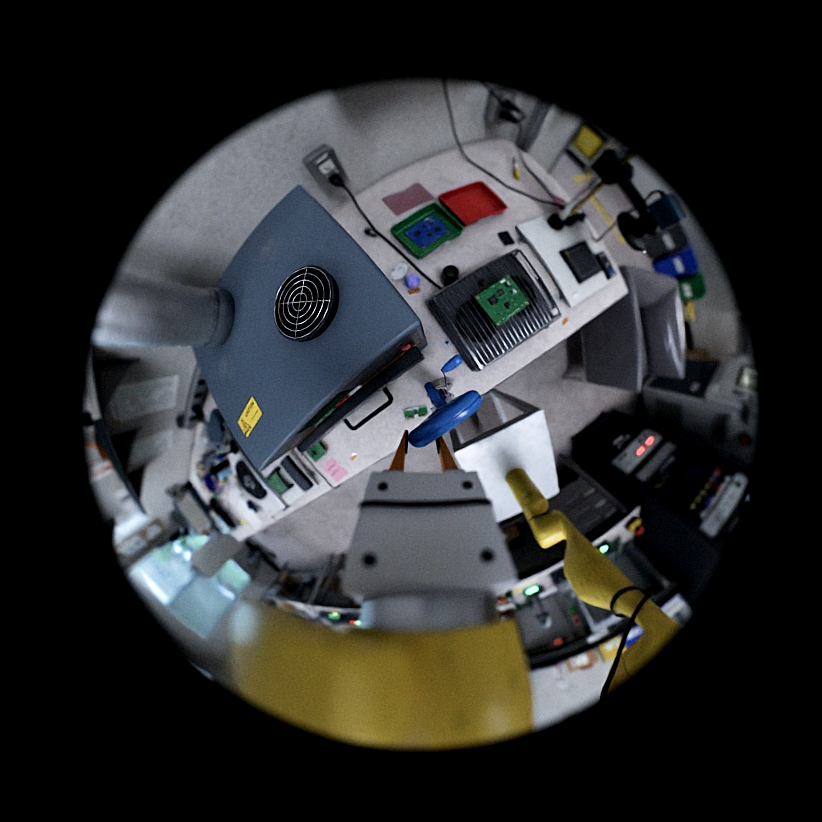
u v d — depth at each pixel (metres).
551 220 0.265
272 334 0.201
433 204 0.297
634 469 0.713
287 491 0.599
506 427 0.613
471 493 0.098
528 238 0.309
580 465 1.308
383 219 0.335
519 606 0.820
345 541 1.996
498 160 0.228
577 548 0.231
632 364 0.557
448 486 0.104
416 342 0.284
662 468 0.524
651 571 0.425
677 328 0.414
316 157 0.132
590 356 0.860
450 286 0.313
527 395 1.316
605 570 0.147
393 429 0.502
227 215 0.138
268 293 0.183
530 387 1.296
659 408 0.905
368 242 0.359
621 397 1.220
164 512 0.628
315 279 0.177
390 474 0.113
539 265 0.343
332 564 1.986
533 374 1.266
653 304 0.504
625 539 0.634
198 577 1.172
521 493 0.531
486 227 0.325
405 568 0.059
